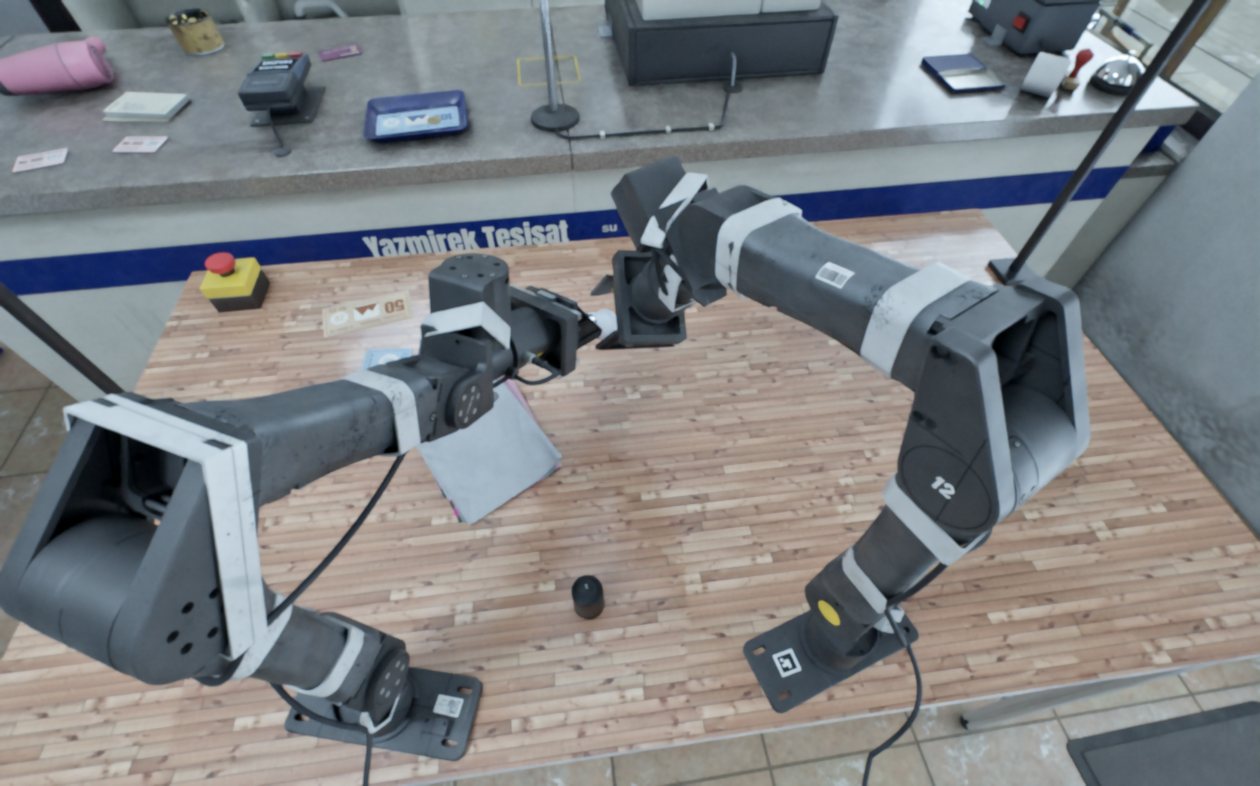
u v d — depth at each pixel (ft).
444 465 2.452
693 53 3.631
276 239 3.520
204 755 1.860
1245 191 4.668
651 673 2.010
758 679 1.978
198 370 2.840
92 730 1.902
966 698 1.965
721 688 1.982
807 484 2.462
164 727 1.908
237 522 0.926
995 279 3.257
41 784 1.812
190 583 0.881
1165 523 2.356
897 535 1.327
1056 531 2.334
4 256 3.364
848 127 3.427
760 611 2.139
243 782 1.816
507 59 3.974
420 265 3.320
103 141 3.315
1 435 5.690
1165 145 5.195
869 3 4.603
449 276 1.617
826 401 2.731
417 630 2.096
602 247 3.422
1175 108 3.592
